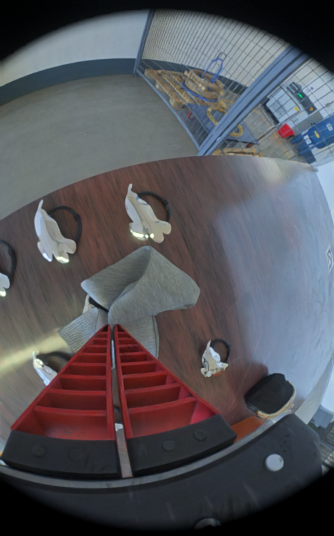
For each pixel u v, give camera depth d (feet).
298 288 0.888
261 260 0.748
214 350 0.653
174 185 0.608
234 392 0.705
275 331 0.798
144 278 0.464
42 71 1.661
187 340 0.613
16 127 2.374
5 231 0.413
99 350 0.310
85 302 0.477
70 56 1.592
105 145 3.275
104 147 3.269
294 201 0.921
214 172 0.674
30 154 2.663
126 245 0.550
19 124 2.393
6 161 2.433
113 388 0.520
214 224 0.659
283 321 0.825
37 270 0.456
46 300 0.464
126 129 3.431
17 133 2.425
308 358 1.038
